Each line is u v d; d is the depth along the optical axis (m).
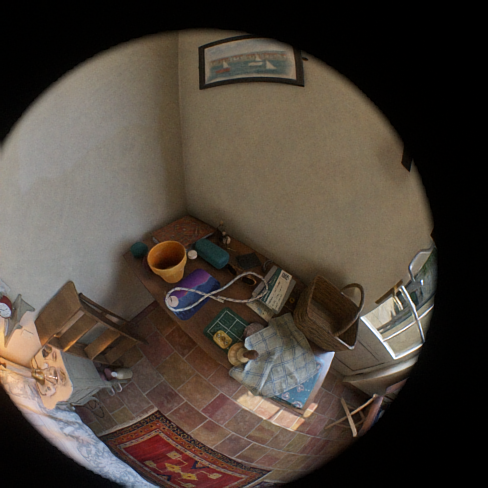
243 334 0.387
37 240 0.251
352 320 0.194
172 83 0.215
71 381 0.275
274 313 0.443
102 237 0.528
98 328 0.759
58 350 0.353
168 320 1.156
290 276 0.502
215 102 0.272
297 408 0.196
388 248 0.139
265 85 0.124
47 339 0.262
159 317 1.172
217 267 0.560
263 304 0.464
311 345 0.341
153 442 0.364
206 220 0.812
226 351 0.370
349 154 0.129
